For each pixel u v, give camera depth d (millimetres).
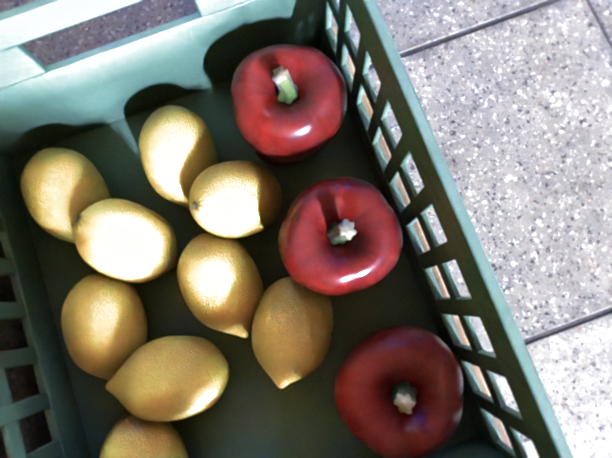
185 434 353
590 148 436
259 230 341
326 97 302
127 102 375
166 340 322
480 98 448
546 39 455
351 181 295
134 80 350
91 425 356
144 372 303
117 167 389
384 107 286
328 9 342
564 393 403
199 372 310
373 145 350
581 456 395
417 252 336
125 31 475
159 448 307
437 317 340
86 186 340
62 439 327
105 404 358
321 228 294
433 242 290
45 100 335
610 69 448
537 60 452
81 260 377
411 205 304
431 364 273
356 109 356
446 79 453
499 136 442
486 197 433
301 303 310
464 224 227
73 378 362
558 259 421
